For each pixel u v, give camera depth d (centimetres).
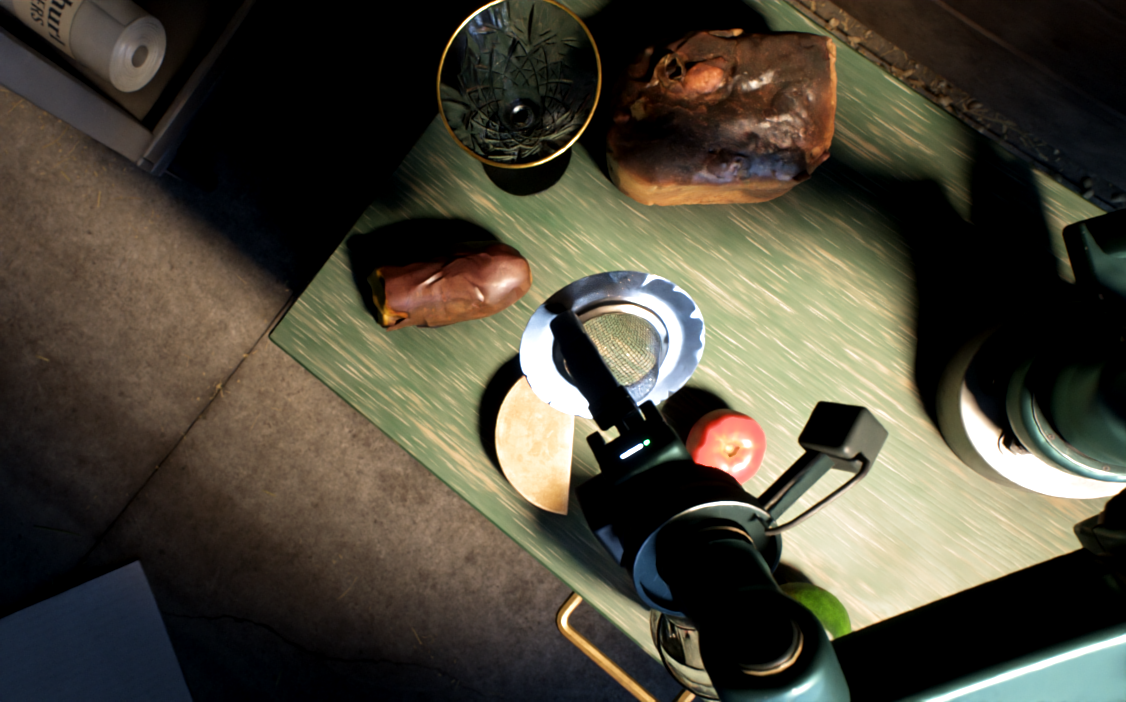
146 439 145.6
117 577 145.2
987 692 36.8
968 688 36.5
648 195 77.3
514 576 138.4
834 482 80.1
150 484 145.5
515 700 138.5
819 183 80.1
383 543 140.9
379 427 85.0
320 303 85.6
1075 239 70.4
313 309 85.7
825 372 80.1
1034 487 73.9
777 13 80.6
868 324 79.7
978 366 74.3
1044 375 68.6
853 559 79.9
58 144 146.9
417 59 139.9
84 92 104.9
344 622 141.7
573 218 82.7
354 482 141.5
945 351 79.0
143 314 145.5
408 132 140.2
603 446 45.3
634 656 136.3
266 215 143.0
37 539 147.7
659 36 81.7
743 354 80.9
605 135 82.3
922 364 79.2
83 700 146.1
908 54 131.1
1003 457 74.2
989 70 123.4
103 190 146.1
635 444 44.0
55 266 147.2
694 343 57.2
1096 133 121.5
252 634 143.6
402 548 140.6
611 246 82.3
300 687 142.6
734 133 71.8
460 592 139.5
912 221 79.3
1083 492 73.6
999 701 37.2
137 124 116.7
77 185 146.6
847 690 36.6
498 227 83.5
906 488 79.4
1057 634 36.5
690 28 81.4
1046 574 38.3
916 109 79.3
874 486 79.7
